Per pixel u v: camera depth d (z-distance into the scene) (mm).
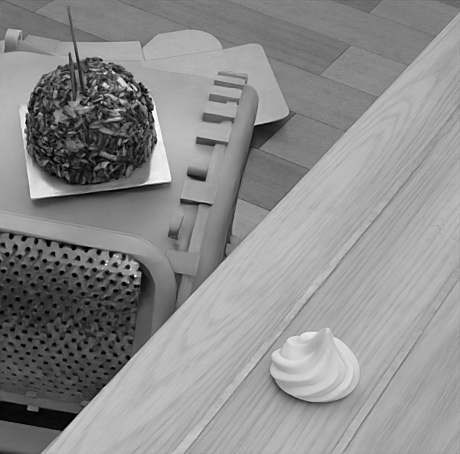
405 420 722
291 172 2106
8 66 1360
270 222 850
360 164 919
